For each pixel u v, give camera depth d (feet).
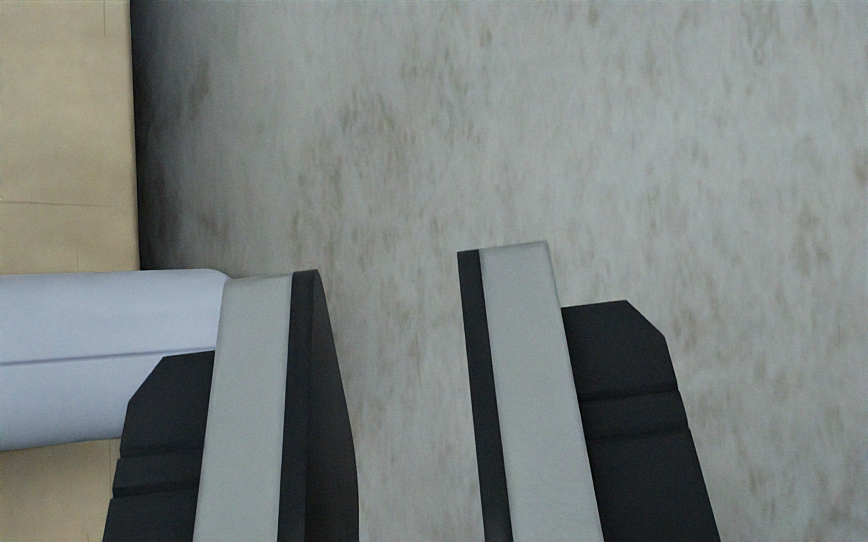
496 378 0.351
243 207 1.260
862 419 0.882
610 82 1.004
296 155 1.215
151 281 0.875
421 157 1.121
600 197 1.010
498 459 0.329
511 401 0.344
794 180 0.912
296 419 0.348
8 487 1.188
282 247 1.227
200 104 1.298
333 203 1.186
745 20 0.935
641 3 0.987
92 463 1.237
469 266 0.389
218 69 1.281
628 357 0.373
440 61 1.108
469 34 1.089
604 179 1.008
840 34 0.891
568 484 0.320
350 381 1.173
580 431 0.333
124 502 0.352
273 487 0.330
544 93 1.042
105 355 0.835
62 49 1.241
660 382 0.364
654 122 0.981
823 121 0.899
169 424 0.373
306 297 0.386
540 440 0.332
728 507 0.944
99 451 1.242
